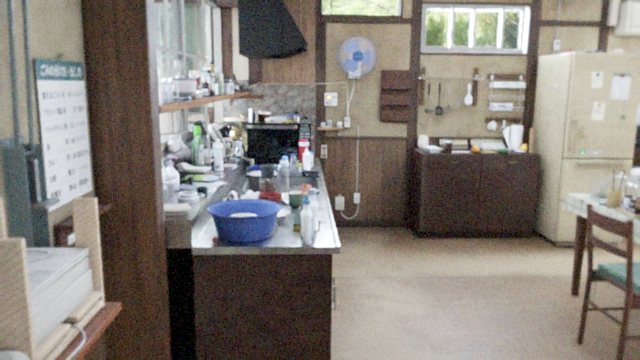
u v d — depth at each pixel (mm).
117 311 1226
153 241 1920
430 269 4241
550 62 4948
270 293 2111
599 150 4669
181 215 2108
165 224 2037
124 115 1832
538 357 2886
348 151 5332
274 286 2106
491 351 2946
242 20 4336
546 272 4200
